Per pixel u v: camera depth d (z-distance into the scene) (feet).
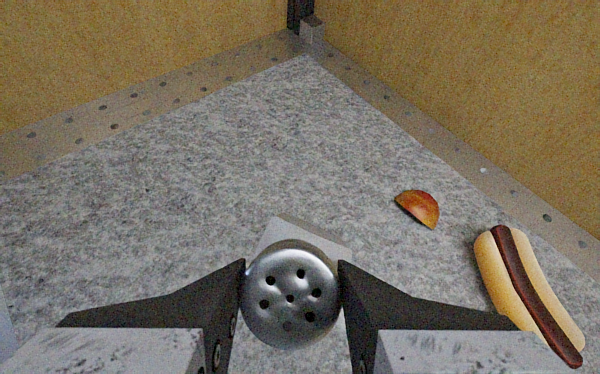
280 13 1.982
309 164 1.448
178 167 1.391
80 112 1.545
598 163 1.182
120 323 0.243
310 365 0.992
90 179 1.326
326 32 1.994
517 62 1.224
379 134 1.587
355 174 1.433
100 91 1.589
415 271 1.190
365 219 1.304
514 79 1.264
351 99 1.724
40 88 1.406
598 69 1.044
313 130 1.573
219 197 1.317
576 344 0.951
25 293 1.057
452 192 1.411
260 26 1.952
